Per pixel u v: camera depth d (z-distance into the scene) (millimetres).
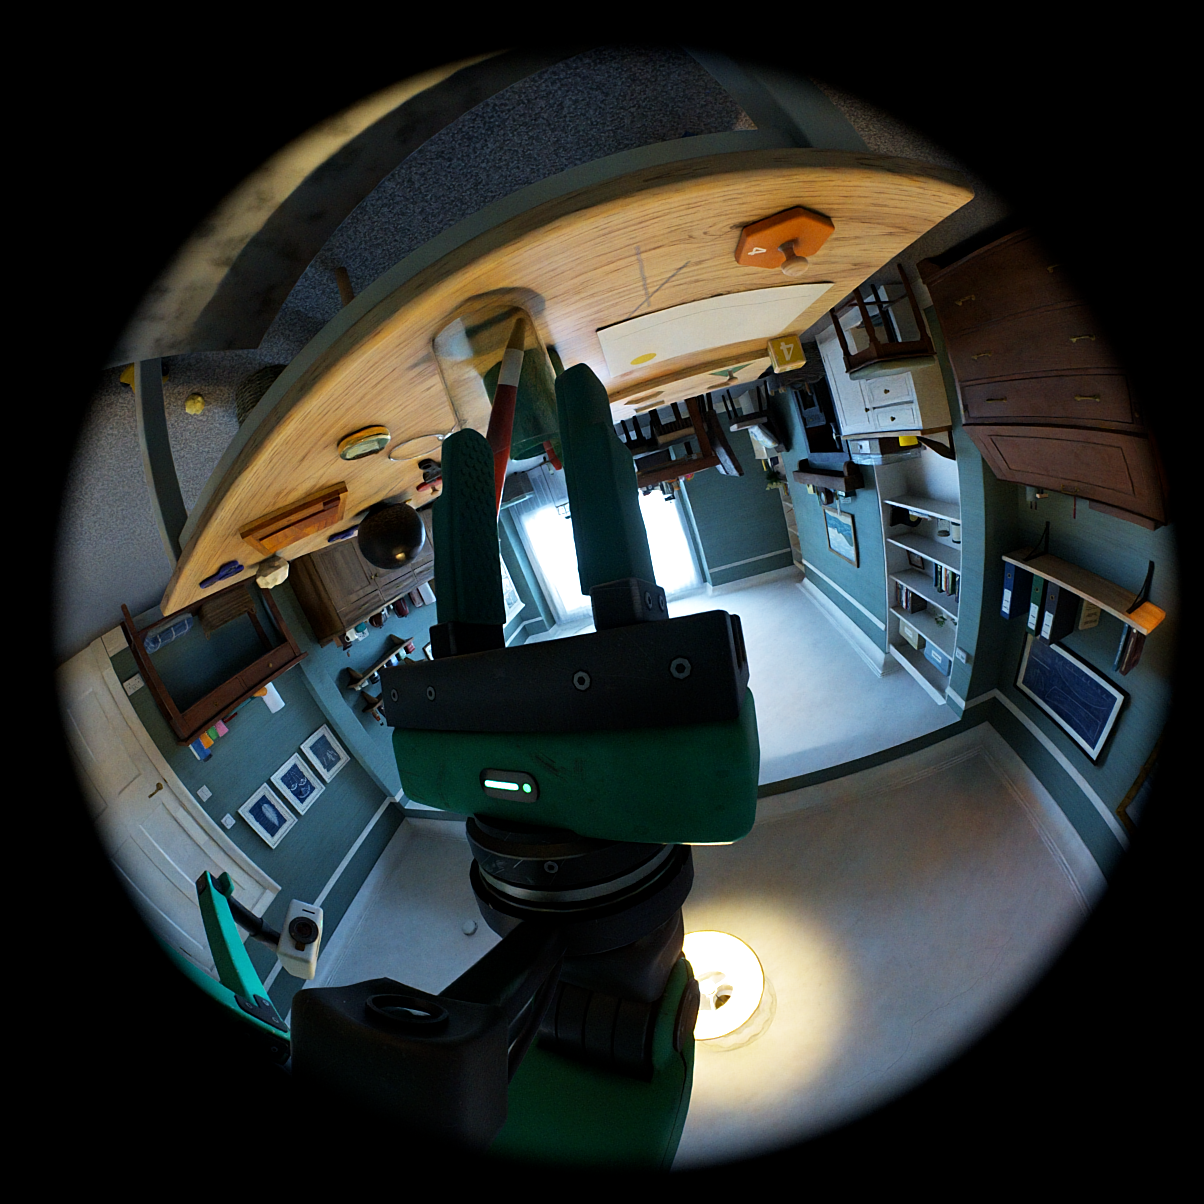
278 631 2117
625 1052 59
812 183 77
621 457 93
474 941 1668
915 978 735
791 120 68
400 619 3624
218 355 345
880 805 1701
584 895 66
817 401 2544
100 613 597
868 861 1430
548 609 6555
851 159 60
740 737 60
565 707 73
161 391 204
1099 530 614
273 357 482
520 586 6163
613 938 62
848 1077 457
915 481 2016
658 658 65
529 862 67
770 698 3090
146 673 995
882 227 103
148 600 1005
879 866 1368
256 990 82
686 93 184
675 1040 63
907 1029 530
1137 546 412
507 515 5879
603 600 83
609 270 145
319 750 2239
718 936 950
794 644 3700
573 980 71
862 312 924
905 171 53
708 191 88
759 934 1335
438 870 2310
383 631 3339
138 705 918
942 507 1677
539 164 323
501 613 119
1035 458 714
